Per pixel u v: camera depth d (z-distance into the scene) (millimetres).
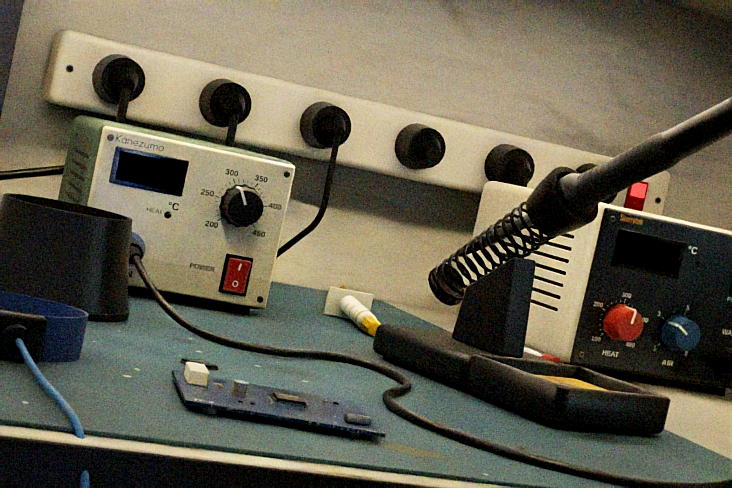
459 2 1158
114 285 714
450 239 1184
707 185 1272
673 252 951
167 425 502
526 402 690
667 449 691
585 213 734
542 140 1203
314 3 1112
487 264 1052
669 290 956
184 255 835
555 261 968
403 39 1144
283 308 935
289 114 1069
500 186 1056
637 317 931
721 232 968
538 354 889
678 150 681
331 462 504
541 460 574
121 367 595
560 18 1194
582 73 1209
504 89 1184
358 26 1128
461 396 719
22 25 1032
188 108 1039
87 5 1047
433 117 1115
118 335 677
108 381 559
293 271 1136
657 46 1233
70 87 1006
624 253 936
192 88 1038
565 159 1162
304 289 1091
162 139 823
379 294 1167
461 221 1186
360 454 524
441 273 799
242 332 779
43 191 1054
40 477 452
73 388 531
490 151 1135
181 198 830
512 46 1181
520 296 763
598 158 1174
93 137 831
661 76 1238
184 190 830
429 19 1150
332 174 1043
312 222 1047
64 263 695
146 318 754
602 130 1224
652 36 1230
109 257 709
